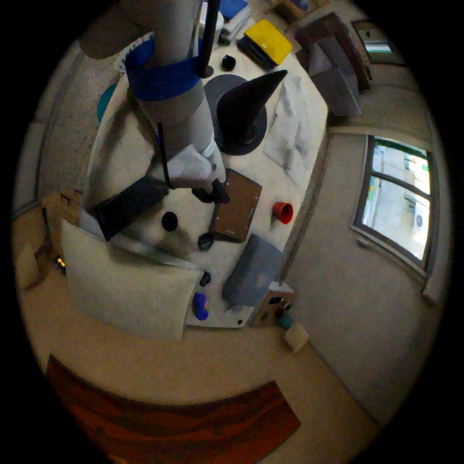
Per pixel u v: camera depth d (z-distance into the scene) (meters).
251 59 0.444
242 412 0.406
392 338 0.345
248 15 0.253
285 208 0.771
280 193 0.772
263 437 0.267
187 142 0.133
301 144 0.678
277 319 1.225
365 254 0.932
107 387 0.186
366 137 0.944
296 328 1.003
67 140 0.364
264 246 0.728
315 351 1.082
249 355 0.845
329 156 1.573
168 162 0.136
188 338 0.756
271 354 0.920
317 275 1.431
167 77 0.058
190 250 0.658
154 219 0.544
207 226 0.658
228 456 0.155
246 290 0.774
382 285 0.662
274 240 0.862
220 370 0.646
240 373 0.675
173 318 0.452
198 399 0.422
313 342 1.163
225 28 0.261
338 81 0.618
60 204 0.301
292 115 0.629
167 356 0.561
